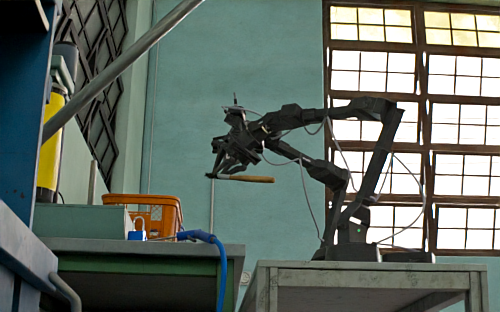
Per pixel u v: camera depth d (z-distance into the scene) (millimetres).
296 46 6277
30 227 967
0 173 982
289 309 2152
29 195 975
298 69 6211
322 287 1553
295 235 5774
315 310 2166
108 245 1757
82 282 2165
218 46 6246
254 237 5756
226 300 1754
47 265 901
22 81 1025
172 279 2073
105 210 1855
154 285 2177
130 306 2617
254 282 1659
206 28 6294
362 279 1558
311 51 6268
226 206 5823
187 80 6139
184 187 5856
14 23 1018
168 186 5853
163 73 6149
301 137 6026
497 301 5674
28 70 1030
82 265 1769
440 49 6425
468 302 1578
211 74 6164
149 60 6181
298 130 6043
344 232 1795
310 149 5997
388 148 1849
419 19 6505
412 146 6133
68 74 2202
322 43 6304
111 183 4907
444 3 6572
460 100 6282
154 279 2081
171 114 6040
